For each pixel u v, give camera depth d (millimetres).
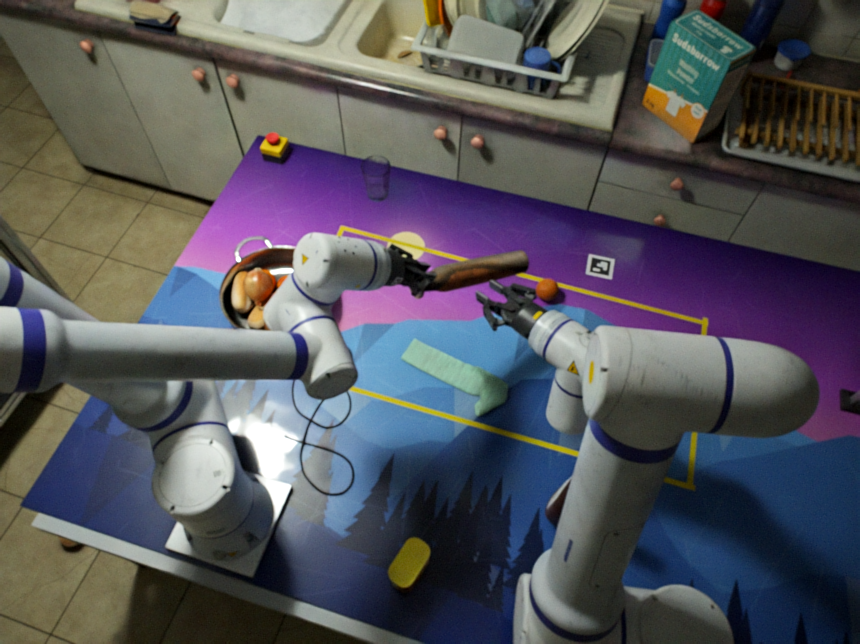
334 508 1514
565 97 1949
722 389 745
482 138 2058
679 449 1594
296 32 2102
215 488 1232
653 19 2163
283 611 1401
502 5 1977
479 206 2006
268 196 2024
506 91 1952
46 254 2784
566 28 1898
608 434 821
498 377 1695
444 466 1568
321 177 2067
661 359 755
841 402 1653
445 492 1535
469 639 1371
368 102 2095
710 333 1769
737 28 2102
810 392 750
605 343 768
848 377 1700
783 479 1556
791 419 752
